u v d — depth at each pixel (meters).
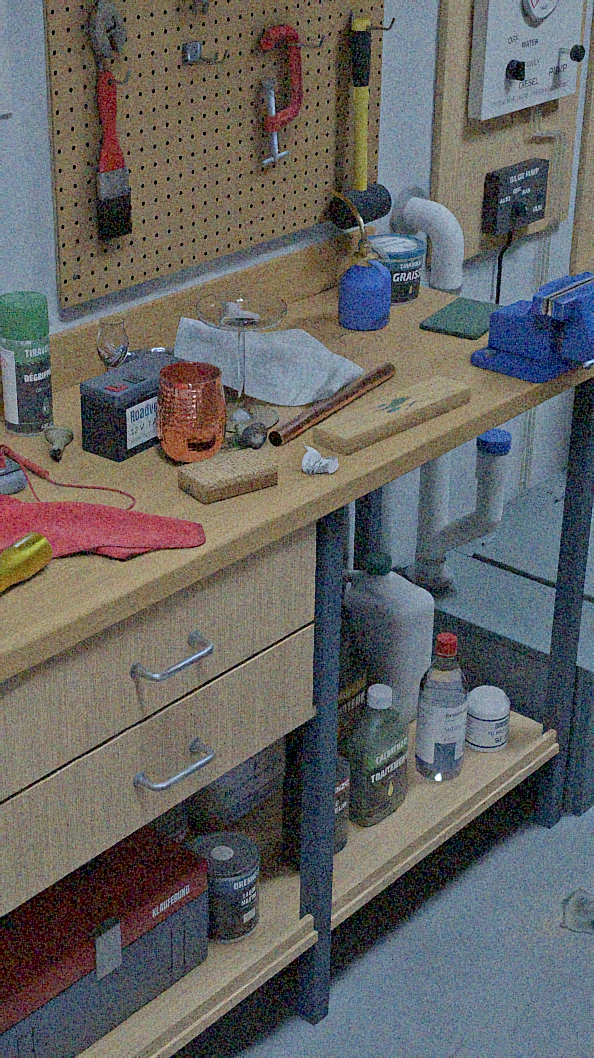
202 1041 2.524
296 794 2.531
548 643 2.979
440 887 2.851
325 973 2.531
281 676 2.185
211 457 2.178
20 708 1.821
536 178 3.127
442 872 2.887
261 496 2.102
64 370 2.392
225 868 2.410
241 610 2.075
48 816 1.911
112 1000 2.265
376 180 2.802
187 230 2.489
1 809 1.847
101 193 2.300
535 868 2.900
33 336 2.195
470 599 3.116
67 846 1.954
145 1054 2.235
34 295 2.210
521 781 3.091
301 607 2.173
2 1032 2.105
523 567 3.209
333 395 2.341
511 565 3.216
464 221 3.047
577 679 2.925
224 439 2.254
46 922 2.220
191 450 2.148
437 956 2.698
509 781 2.815
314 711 2.307
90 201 2.322
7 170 2.223
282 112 2.542
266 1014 2.577
